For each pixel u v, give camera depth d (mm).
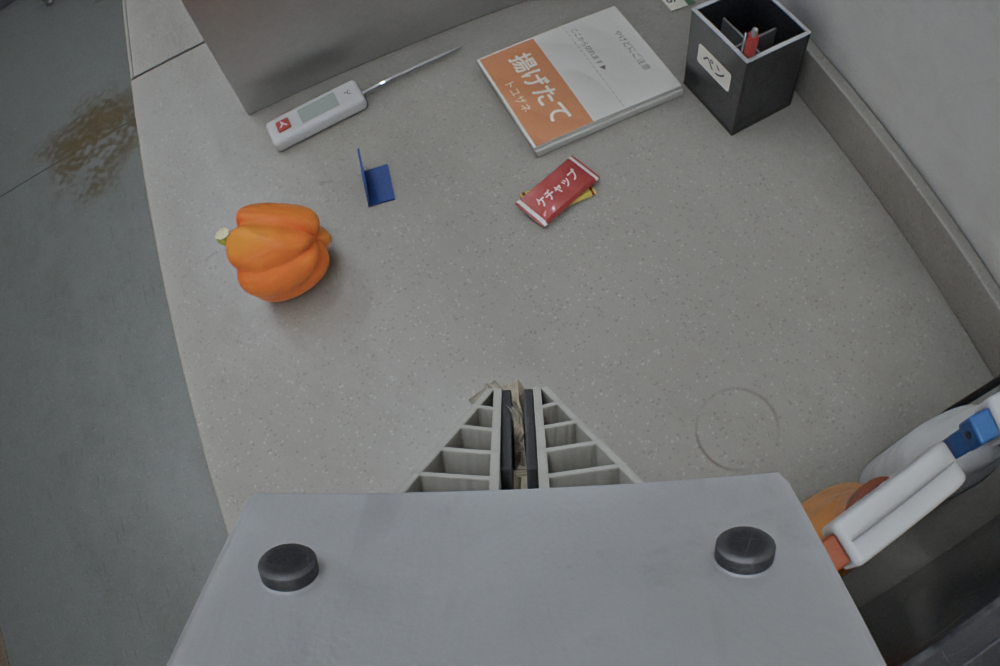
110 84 1901
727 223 636
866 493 348
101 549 1372
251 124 740
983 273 528
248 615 65
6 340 1601
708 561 70
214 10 615
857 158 634
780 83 635
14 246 1714
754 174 653
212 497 1396
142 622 1305
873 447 546
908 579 472
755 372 582
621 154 675
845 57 601
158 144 748
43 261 1680
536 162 681
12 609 1332
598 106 681
